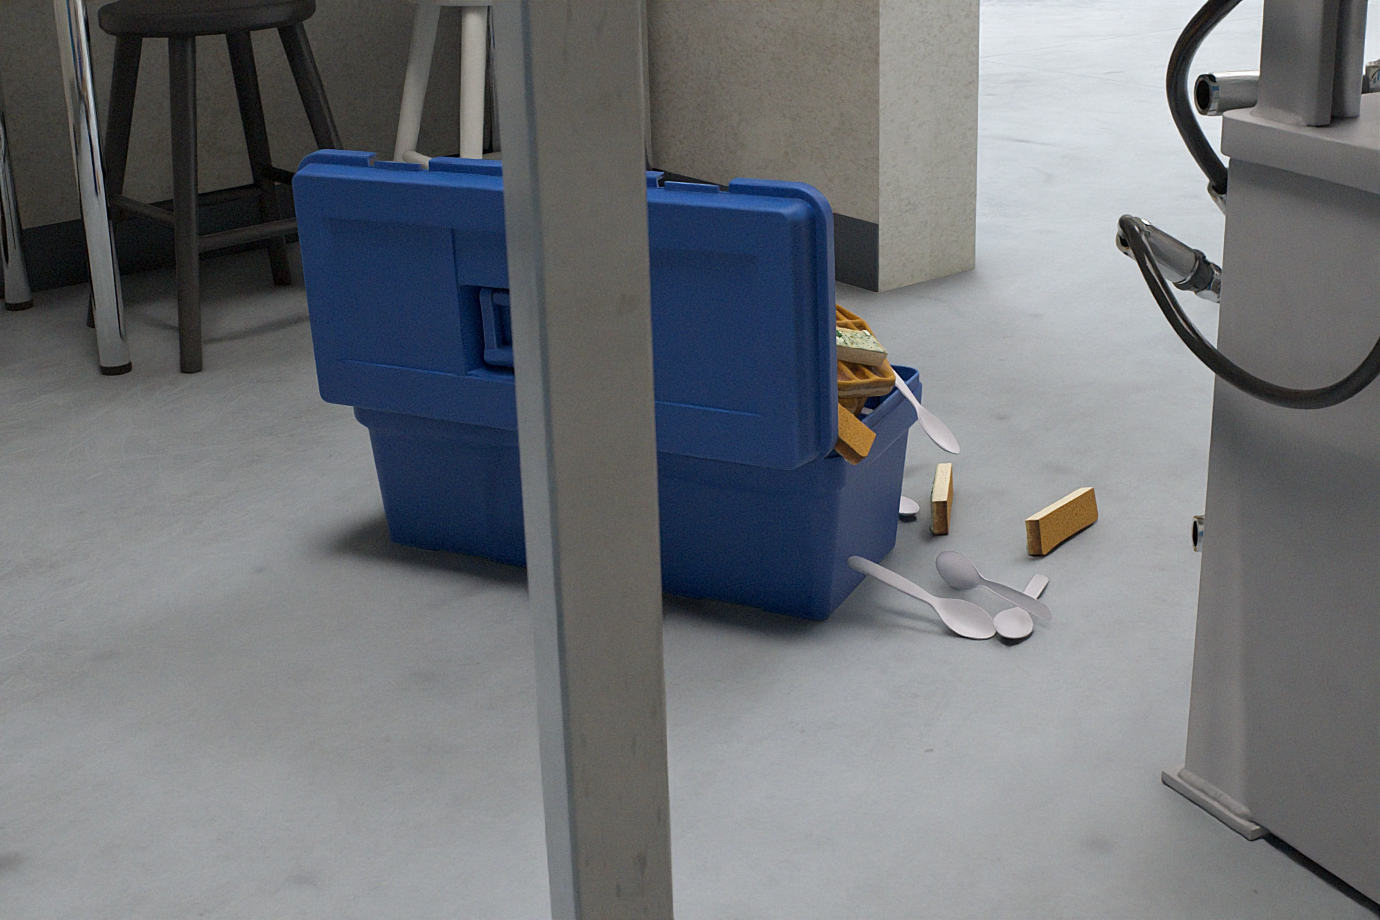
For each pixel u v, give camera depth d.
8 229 2.648
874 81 2.544
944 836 1.290
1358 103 1.161
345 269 1.638
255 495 1.953
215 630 1.640
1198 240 2.874
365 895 1.239
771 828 1.307
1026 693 1.486
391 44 3.056
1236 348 1.208
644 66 2.758
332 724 1.470
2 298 2.755
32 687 1.541
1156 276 1.254
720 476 1.599
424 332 1.624
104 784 1.386
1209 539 1.265
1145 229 1.344
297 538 1.838
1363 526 1.129
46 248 2.778
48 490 1.983
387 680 1.541
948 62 2.607
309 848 1.297
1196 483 1.906
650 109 2.990
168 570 1.770
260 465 2.039
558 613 0.443
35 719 1.487
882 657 1.555
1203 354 1.212
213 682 1.544
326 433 2.133
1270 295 1.170
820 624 1.620
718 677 1.530
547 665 0.459
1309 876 1.223
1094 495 1.812
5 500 1.958
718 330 1.489
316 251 1.641
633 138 0.412
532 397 0.434
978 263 2.775
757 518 1.607
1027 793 1.340
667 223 1.469
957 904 1.211
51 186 2.764
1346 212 1.098
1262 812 1.261
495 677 1.541
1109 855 1.259
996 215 3.067
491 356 1.608
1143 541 1.769
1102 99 4.109
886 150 2.576
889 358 2.341
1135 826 1.292
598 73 0.405
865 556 1.691
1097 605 1.637
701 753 1.412
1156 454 1.990
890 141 2.577
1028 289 2.630
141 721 1.481
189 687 1.536
